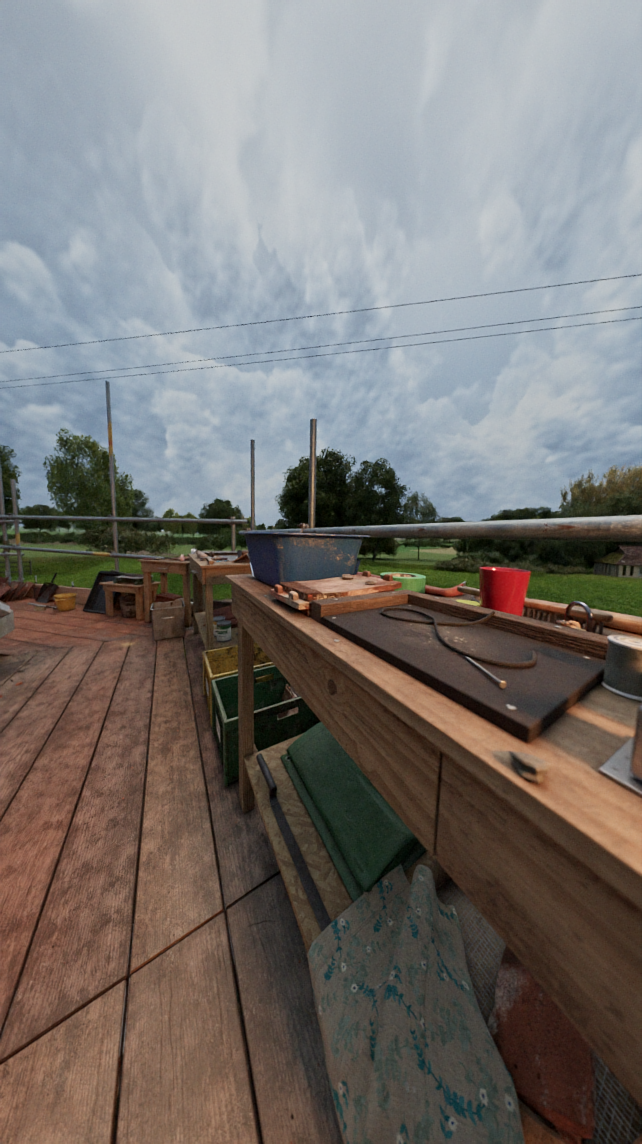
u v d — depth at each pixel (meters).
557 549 44.751
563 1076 0.361
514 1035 0.423
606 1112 0.395
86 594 3.884
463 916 0.598
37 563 28.985
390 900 0.619
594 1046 0.151
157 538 48.363
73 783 1.141
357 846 0.692
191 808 1.051
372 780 0.317
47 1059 0.544
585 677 0.279
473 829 0.210
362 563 43.538
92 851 0.901
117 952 0.685
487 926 0.583
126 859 0.881
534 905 0.175
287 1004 0.616
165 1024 0.587
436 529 0.888
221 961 0.675
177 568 3.036
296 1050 0.561
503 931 0.192
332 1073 0.430
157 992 0.627
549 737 0.210
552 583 28.022
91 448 46.122
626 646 0.267
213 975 0.654
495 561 41.713
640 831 0.142
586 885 0.152
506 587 0.488
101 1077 0.528
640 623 0.456
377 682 0.284
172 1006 0.609
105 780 1.159
